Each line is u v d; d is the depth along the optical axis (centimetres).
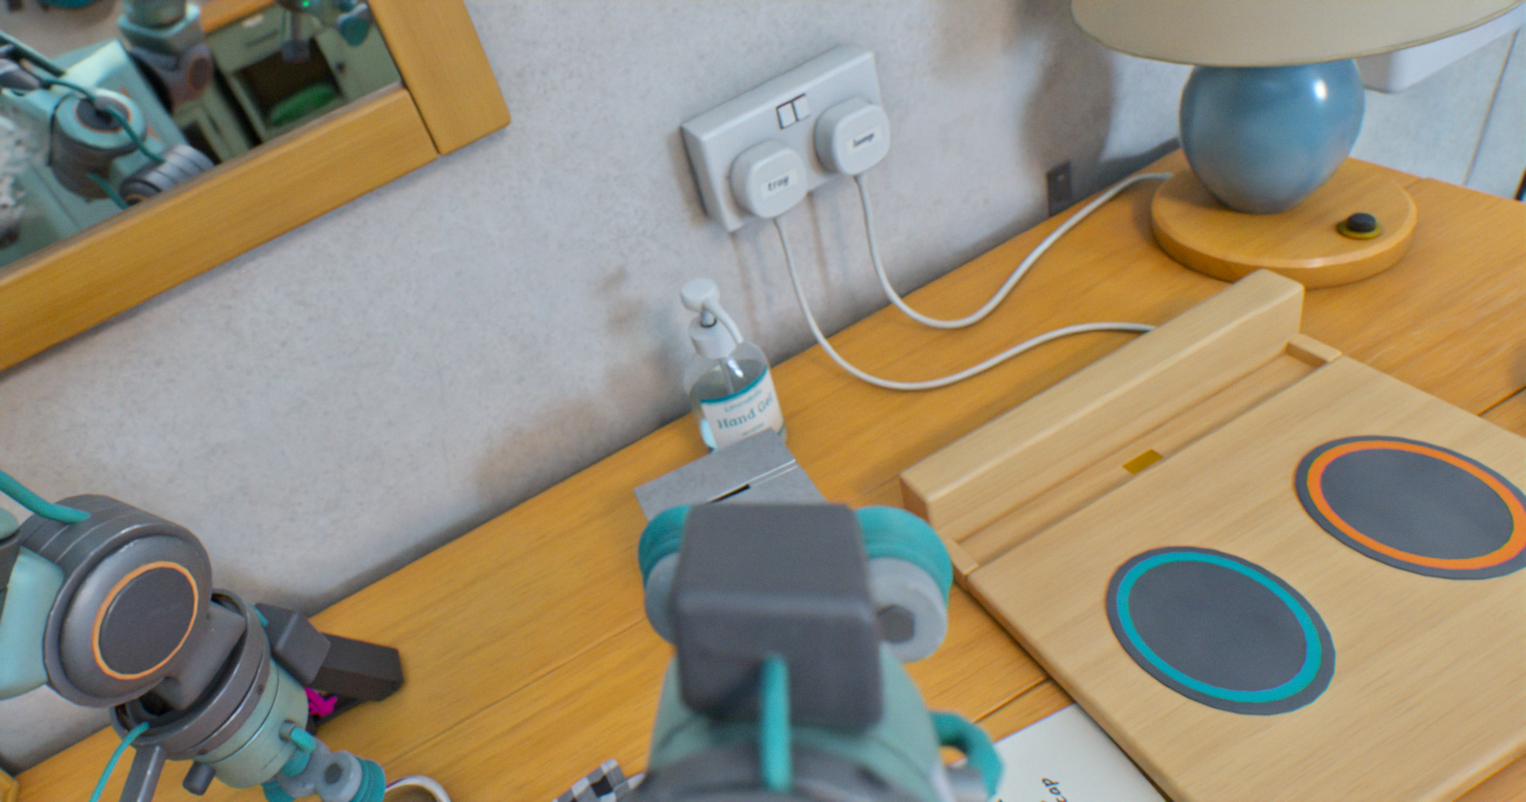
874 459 61.3
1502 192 100.4
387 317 61.6
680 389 73.1
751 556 14.3
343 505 67.2
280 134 52.8
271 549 66.8
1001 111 71.6
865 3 63.3
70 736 68.1
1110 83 74.1
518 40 56.3
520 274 63.6
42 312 51.4
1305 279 59.7
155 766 34.8
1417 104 88.6
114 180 50.9
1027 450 51.4
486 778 52.4
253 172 51.8
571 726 53.2
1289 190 60.4
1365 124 87.3
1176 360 52.5
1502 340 52.4
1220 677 41.6
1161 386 53.0
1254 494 48.2
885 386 65.6
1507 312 53.7
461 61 53.0
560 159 60.7
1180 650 43.1
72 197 50.5
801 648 12.9
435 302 62.3
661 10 58.5
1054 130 74.3
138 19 47.8
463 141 55.1
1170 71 75.7
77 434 57.9
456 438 67.9
